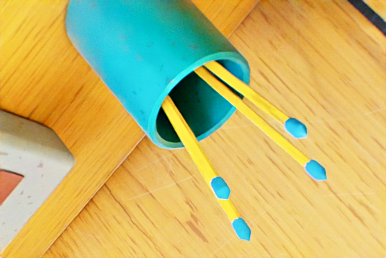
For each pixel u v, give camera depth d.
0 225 0.410
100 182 0.468
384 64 0.411
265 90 0.438
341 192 0.412
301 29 0.433
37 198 0.411
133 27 0.356
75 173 0.453
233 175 0.440
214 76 0.374
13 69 0.386
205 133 0.377
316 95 0.425
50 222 0.468
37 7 0.371
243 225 0.353
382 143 0.406
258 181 0.433
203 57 0.345
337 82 0.421
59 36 0.387
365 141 0.410
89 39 0.368
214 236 0.440
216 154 0.446
